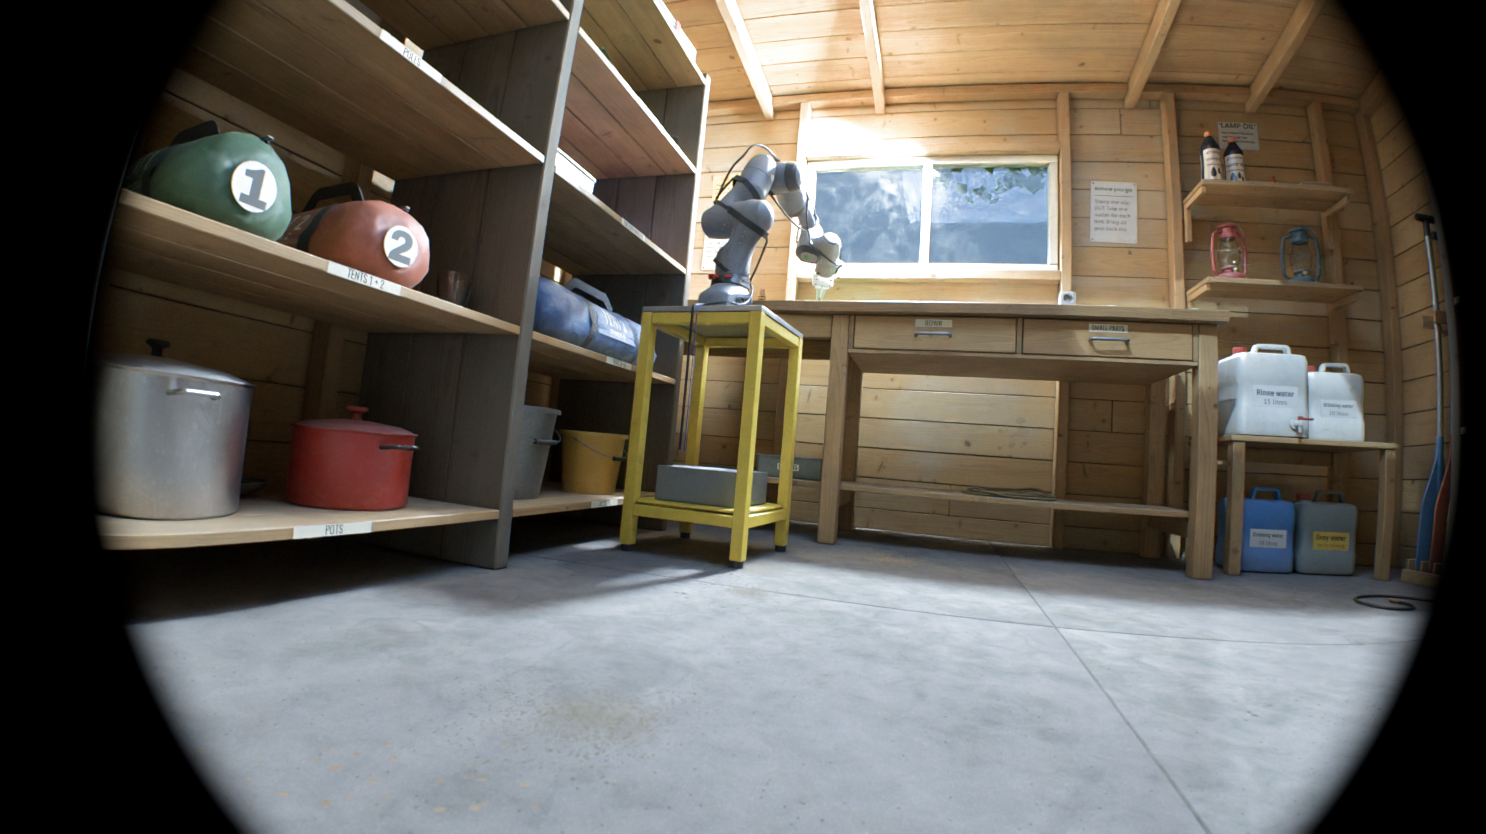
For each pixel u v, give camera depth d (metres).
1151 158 2.609
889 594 1.412
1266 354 1.997
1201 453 1.880
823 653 0.946
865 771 0.579
